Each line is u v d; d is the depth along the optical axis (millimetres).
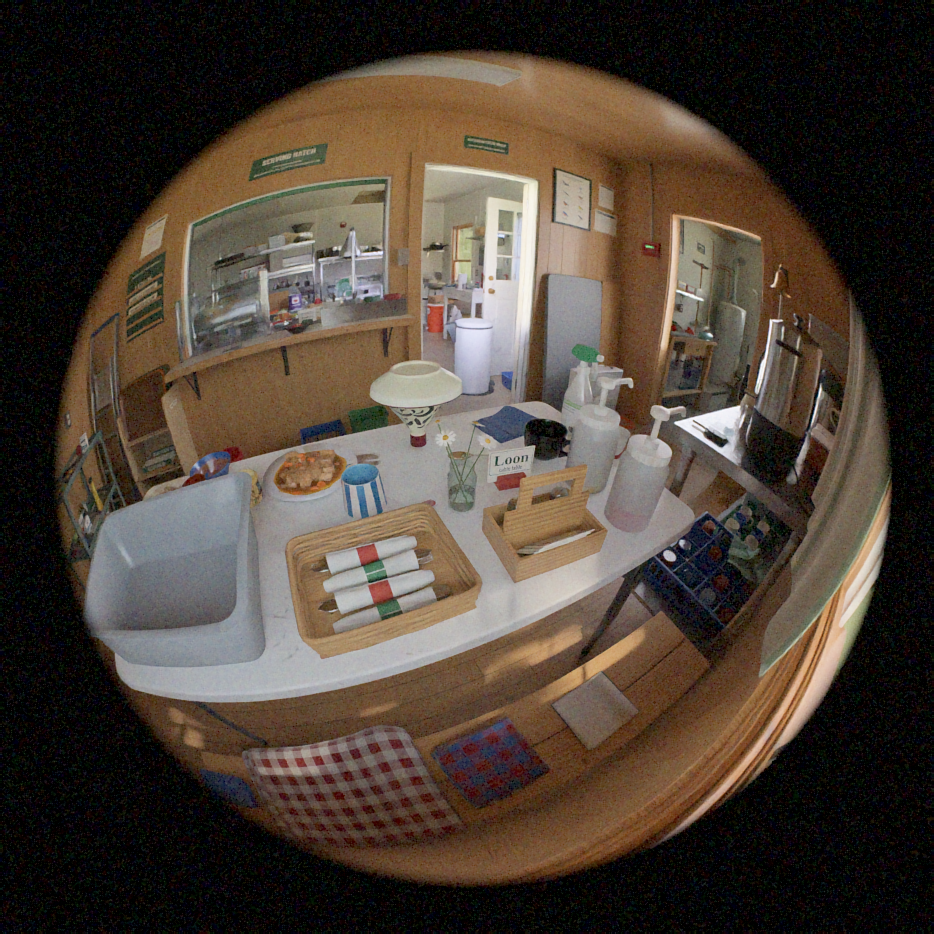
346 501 716
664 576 1105
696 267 2953
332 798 375
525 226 2183
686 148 953
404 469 890
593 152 1768
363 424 2124
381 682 1055
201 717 668
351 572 558
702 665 667
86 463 917
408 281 1961
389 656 467
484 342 2997
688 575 1120
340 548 622
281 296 3121
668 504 796
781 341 483
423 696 1024
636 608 1344
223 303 1670
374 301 1825
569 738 563
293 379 1973
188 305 1399
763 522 1291
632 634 795
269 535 658
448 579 599
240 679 372
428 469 894
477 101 1061
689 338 2704
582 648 1197
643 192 1902
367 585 537
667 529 718
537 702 652
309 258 3050
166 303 1206
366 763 474
